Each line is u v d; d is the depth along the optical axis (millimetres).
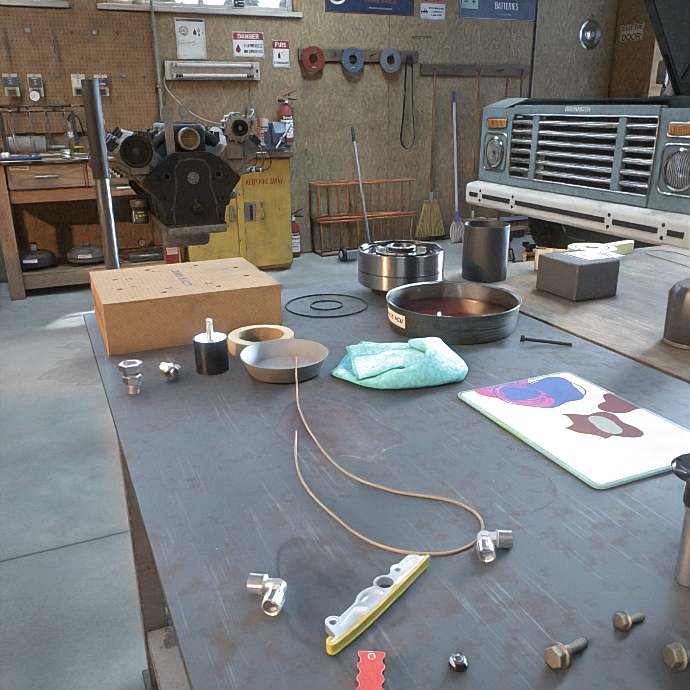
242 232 5139
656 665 485
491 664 487
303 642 508
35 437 2711
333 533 636
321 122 5693
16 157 4419
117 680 1564
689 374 997
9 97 4723
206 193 3109
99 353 1102
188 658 494
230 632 518
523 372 1010
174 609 542
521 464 754
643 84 6398
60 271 4712
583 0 6361
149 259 4978
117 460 2531
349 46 5599
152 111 5120
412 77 5823
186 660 493
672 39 4865
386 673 480
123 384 979
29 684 1556
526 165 5123
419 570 576
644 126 3582
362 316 1280
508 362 1049
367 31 5623
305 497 695
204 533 638
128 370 923
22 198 4484
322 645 505
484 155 4885
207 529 644
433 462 760
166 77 5080
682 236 3357
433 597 553
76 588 1863
